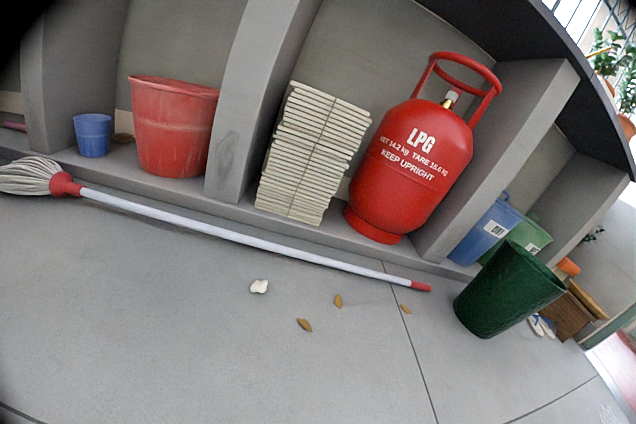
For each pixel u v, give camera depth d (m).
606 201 0.680
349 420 0.306
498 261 0.564
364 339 0.456
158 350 0.270
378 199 0.636
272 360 0.342
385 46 0.576
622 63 0.394
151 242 0.415
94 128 0.412
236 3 0.442
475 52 0.581
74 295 0.251
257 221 0.603
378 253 0.726
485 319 0.582
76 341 0.209
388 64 0.616
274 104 0.565
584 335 0.900
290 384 0.321
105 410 0.173
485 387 0.459
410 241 0.875
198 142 0.529
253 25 0.316
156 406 0.212
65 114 0.375
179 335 0.304
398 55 0.596
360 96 0.683
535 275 0.463
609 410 0.528
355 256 0.709
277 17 0.312
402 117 0.531
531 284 0.474
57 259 0.270
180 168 0.547
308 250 0.632
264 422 0.259
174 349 0.284
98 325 0.245
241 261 0.492
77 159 0.424
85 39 0.303
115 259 0.341
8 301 0.170
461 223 0.693
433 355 0.491
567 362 0.714
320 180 0.571
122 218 0.422
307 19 0.429
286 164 0.529
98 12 0.283
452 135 0.504
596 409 0.511
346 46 0.572
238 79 0.384
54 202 0.342
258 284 0.442
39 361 0.158
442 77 0.596
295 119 0.464
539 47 0.384
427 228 0.795
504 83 0.558
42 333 0.183
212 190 0.542
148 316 0.301
